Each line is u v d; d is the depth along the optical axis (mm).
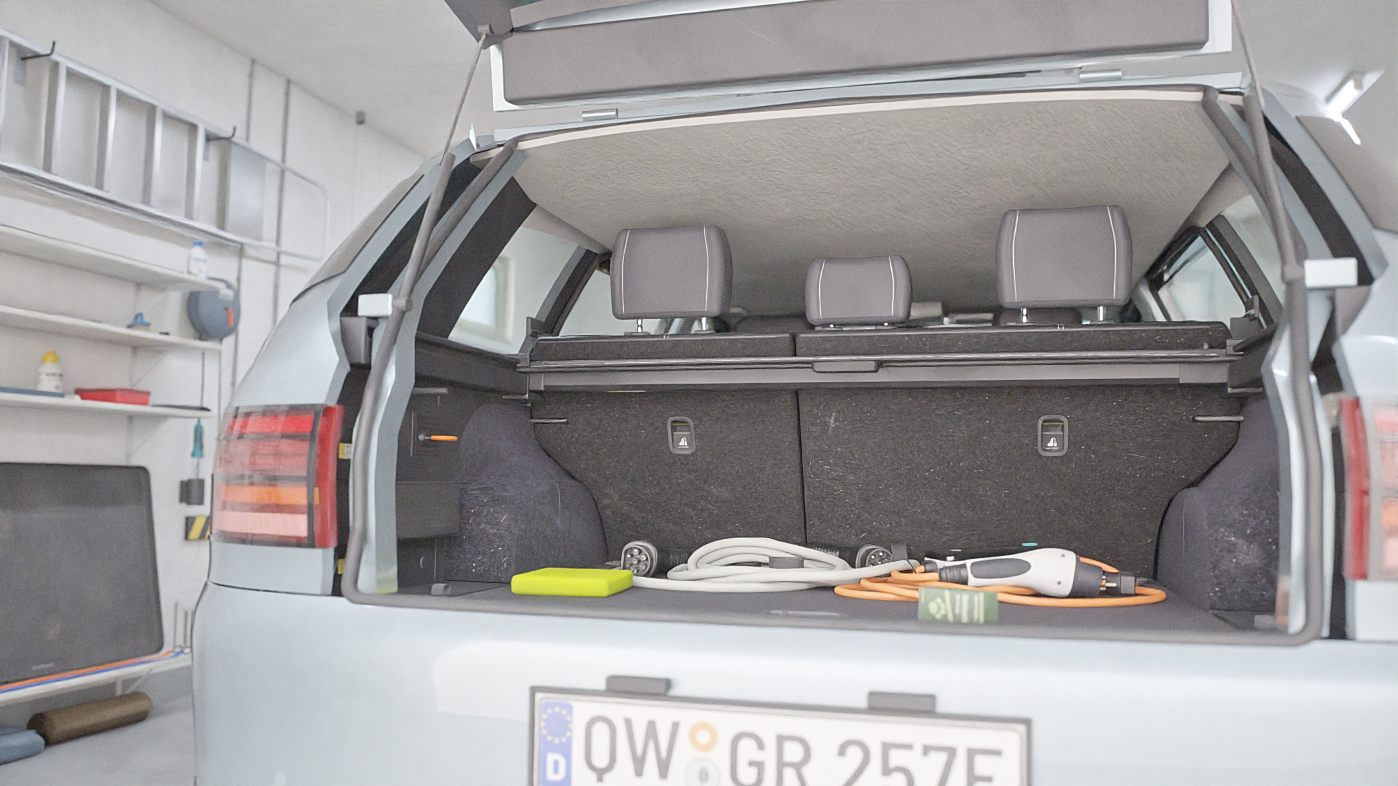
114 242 3794
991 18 1510
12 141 3372
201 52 4228
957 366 1767
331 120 5102
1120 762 1006
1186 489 1700
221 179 4348
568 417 2059
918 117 1652
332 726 1240
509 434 1982
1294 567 1059
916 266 2803
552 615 1196
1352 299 1122
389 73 4687
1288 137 1307
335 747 1237
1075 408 1809
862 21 1558
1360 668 978
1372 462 1002
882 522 1958
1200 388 1747
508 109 1765
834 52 1573
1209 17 1474
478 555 1743
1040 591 1572
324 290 1472
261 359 1440
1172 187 1927
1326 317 1140
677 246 1981
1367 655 985
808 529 2003
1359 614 1000
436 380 1676
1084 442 1822
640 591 1628
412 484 1547
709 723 1105
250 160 4407
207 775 1341
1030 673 1041
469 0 1640
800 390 1927
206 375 4259
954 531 1928
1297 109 1323
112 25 3776
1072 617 1359
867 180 2006
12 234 3091
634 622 1170
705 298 1960
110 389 3558
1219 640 1014
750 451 1984
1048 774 1022
